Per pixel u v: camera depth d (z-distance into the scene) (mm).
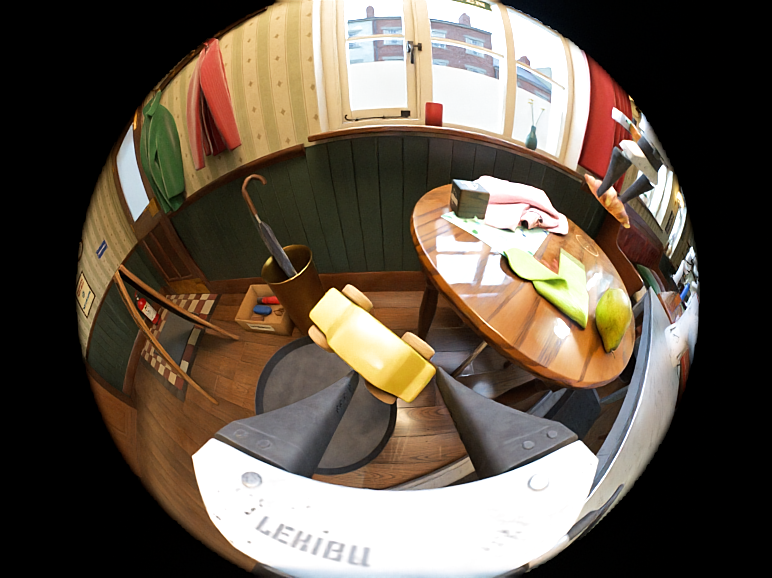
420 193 731
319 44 206
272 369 426
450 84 409
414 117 556
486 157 566
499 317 193
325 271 1089
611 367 118
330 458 293
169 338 914
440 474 454
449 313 1073
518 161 543
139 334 749
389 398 147
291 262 796
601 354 136
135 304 672
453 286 225
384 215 820
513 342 172
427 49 261
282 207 758
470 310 204
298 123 464
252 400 741
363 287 1165
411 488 418
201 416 594
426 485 422
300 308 736
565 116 317
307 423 64
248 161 543
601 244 649
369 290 1185
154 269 958
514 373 806
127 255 550
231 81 194
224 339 971
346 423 351
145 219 504
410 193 734
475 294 216
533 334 175
